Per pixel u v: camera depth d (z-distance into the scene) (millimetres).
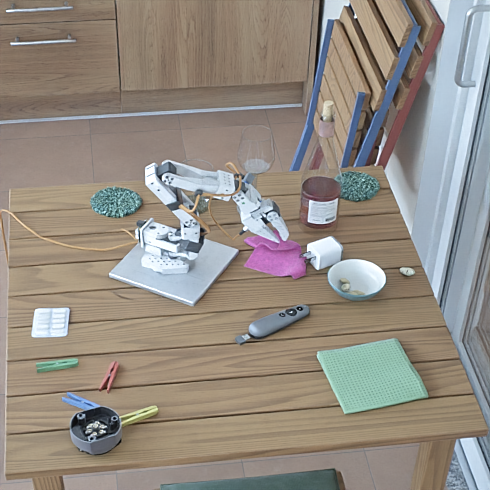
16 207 2375
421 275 2235
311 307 2157
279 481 2154
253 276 2222
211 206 2391
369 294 2127
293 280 2216
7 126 3872
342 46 2761
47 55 3650
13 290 2177
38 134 3839
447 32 2452
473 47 2464
